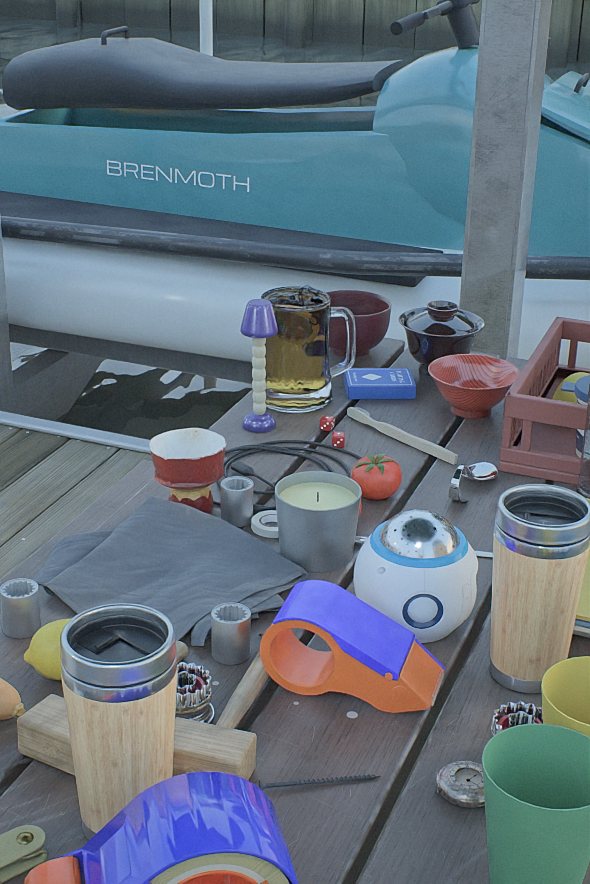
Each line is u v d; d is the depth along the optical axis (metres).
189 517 1.391
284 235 3.580
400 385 1.760
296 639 1.206
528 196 2.851
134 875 0.829
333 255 3.240
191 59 3.822
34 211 3.738
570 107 3.273
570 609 1.136
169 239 3.384
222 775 0.889
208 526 1.383
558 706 1.016
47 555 1.941
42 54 3.827
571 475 1.540
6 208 3.760
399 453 1.613
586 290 3.274
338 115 3.905
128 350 3.866
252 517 1.445
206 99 3.628
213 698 1.153
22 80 3.825
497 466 1.586
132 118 4.158
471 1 3.459
